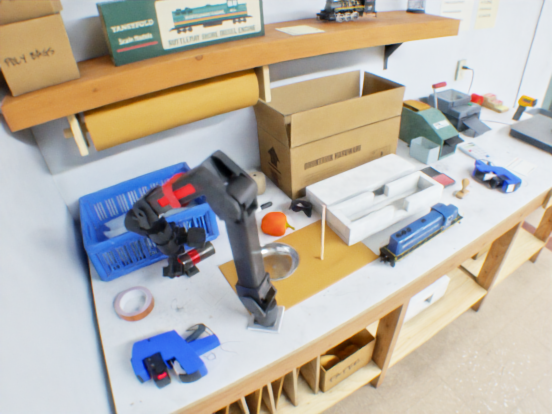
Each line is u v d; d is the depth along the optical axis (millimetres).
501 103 1910
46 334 553
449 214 1036
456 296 1732
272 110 1136
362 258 1037
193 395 724
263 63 932
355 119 1228
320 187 1219
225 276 1007
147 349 772
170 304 933
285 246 1045
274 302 844
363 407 1495
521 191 1258
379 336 1369
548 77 2480
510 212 1162
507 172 1288
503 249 1570
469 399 1470
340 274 992
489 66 1980
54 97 708
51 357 533
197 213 1041
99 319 893
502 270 1842
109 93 768
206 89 964
